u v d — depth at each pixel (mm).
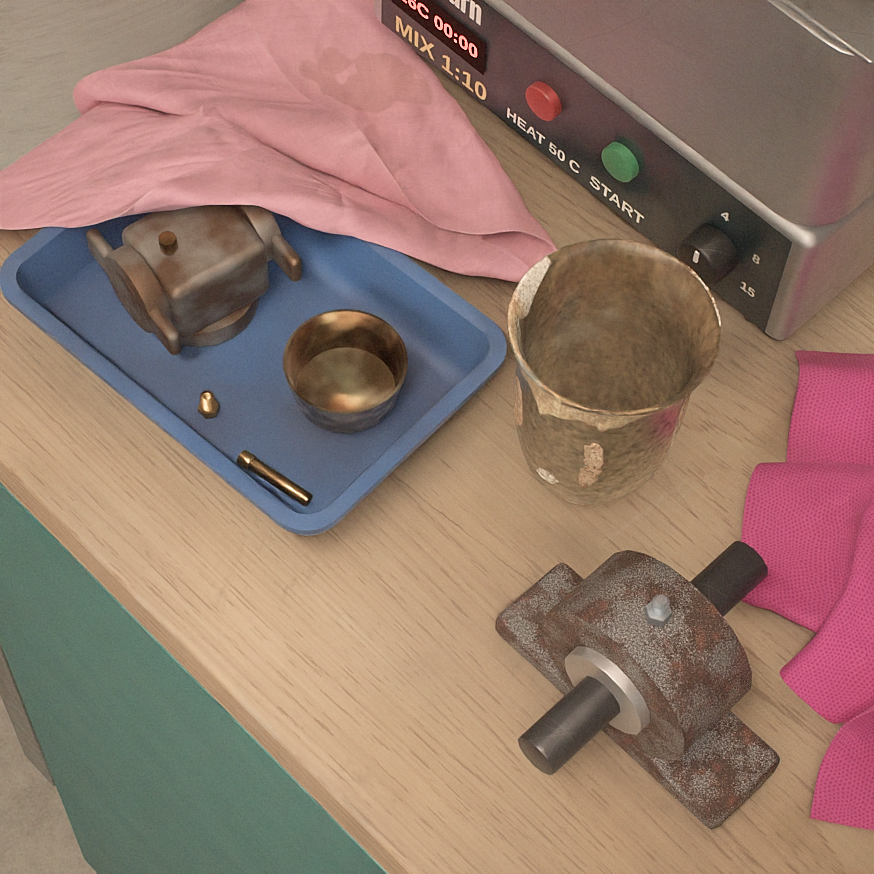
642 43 823
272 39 984
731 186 844
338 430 866
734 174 833
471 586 847
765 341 910
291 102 955
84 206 889
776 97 780
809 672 808
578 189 949
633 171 883
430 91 964
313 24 986
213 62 973
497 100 938
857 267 896
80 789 1384
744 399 895
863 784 804
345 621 837
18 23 1093
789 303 866
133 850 1379
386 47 974
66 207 893
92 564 862
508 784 804
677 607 756
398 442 840
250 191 863
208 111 921
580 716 763
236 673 825
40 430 878
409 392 889
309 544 854
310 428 879
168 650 857
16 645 1215
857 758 807
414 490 868
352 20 983
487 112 970
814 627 833
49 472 868
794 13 743
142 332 901
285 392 887
